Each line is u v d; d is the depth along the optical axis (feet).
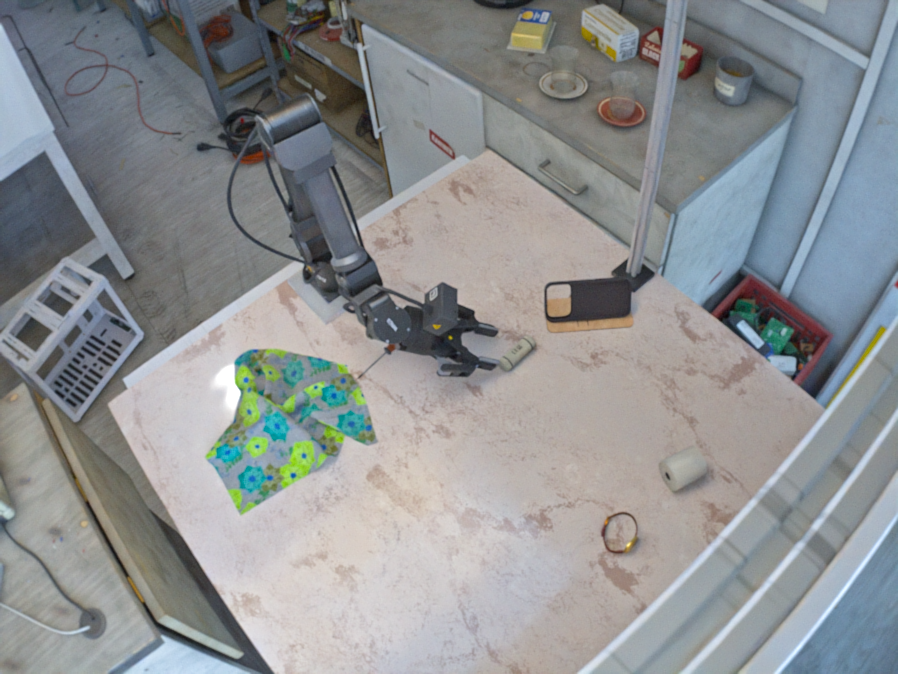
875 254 4.932
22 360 6.249
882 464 0.390
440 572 3.319
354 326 4.204
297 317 4.277
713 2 4.797
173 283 8.089
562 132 4.683
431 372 3.981
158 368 4.138
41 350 6.300
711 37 4.965
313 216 3.797
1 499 3.023
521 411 3.795
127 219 8.828
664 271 4.825
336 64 7.618
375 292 3.493
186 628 3.160
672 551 3.270
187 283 8.069
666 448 3.593
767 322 6.202
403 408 3.862
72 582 2.921
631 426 3.686
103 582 2.922
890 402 0.430
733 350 3.897
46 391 6.477
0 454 3.350
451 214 4.666
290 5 8.222
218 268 8.160
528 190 4.742
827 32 4.137
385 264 4.462
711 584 0.363
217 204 8.803
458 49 5.330
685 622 0.353
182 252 8.369
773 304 6.297
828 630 5.211
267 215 8.596
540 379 3.899
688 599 0.360
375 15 5.753
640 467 3.547
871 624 5.165
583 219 4.555
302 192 3.662
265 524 3.521
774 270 6.032
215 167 9.239
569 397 3.820
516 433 3.722
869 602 5.287
